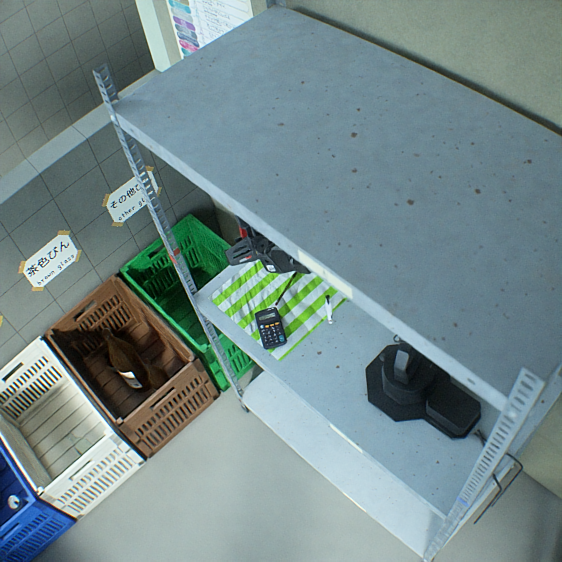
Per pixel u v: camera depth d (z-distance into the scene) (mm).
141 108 1096
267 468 2102
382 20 1136
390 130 989
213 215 2609
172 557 1907
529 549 1800
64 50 3344
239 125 1033
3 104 3210
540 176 899
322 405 1423
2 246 1839
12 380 2120
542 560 1765
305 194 918
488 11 932
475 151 943
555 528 1831
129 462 2143
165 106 1090
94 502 2017
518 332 741
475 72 1051
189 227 2471
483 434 1334
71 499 1892
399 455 1327
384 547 1881
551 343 726
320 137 993
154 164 2191
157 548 1930
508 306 766
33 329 2137
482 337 743
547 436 1701
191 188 2414
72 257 2116
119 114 1093
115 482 2058
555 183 888
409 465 1309
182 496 2054
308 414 2099
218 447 2166
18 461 1825
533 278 788
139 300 2205
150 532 1969
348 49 1146
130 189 2166
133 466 2095
